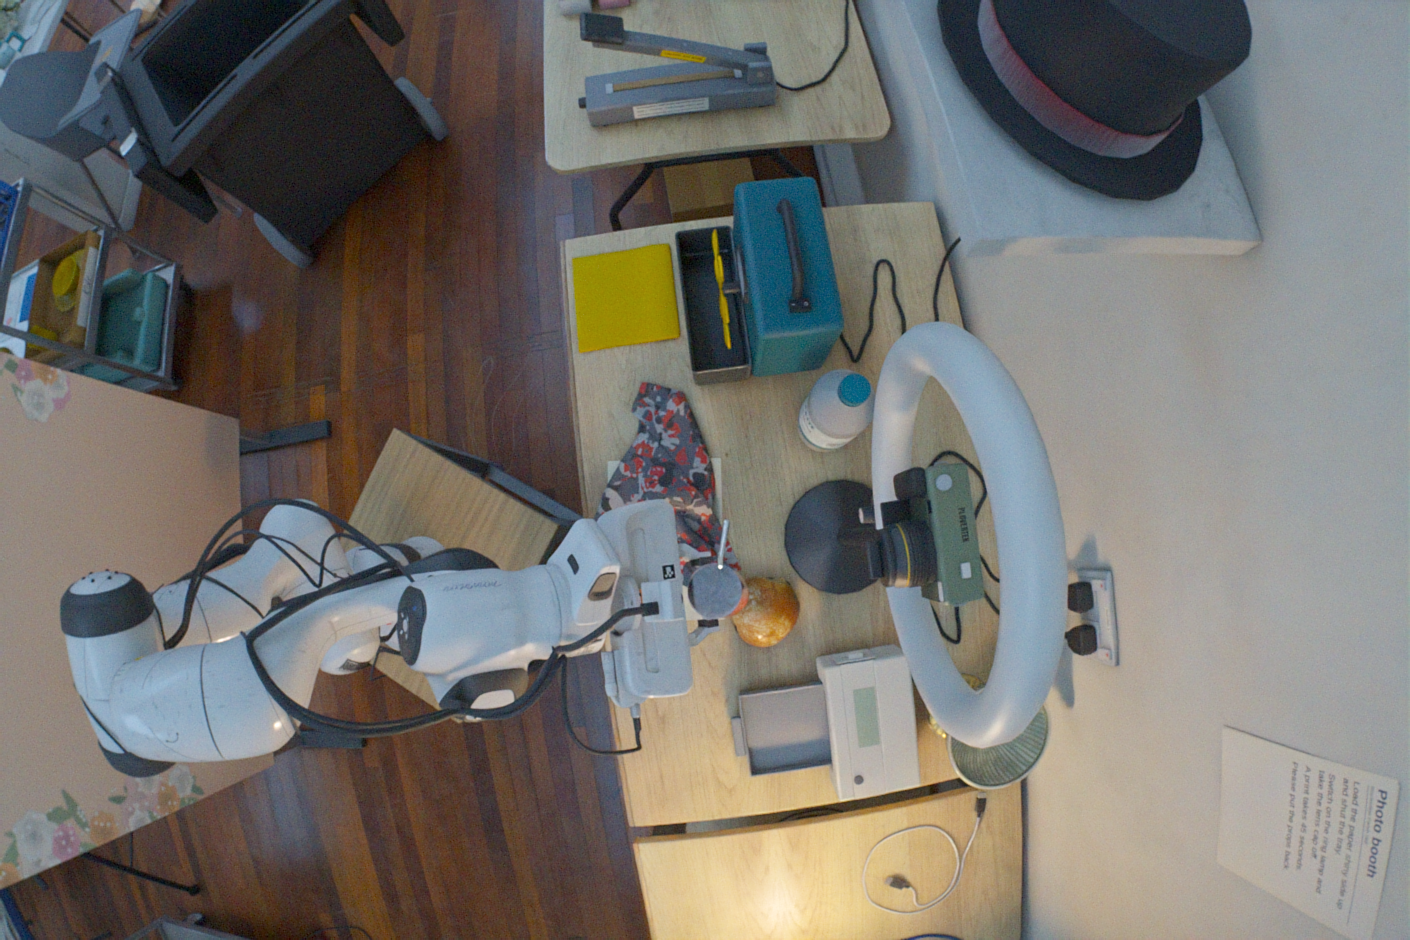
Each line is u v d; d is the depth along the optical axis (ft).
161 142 3.350
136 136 3.142
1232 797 1.407
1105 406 2.085
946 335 1.317
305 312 5.819
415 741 5.376
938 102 1.216
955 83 1.216
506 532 3.646
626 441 3.129
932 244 3.227
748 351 2.885
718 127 3.377
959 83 1.216
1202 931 1.432
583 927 5.177
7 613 2.295
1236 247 1.222
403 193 5.941
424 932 5.152
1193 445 1.616
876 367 3.158
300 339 5.789
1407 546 0.855
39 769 2.247
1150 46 0.828
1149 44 0.826
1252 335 1.298
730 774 2.959
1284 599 1.259
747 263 2.521
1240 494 1.424
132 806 2.935
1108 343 2.002
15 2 3.697
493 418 5.681
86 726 2.745
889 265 3.195
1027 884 2.904
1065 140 1.188
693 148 3.363
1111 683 2.167
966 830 2.909
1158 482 1.816
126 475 3.549
